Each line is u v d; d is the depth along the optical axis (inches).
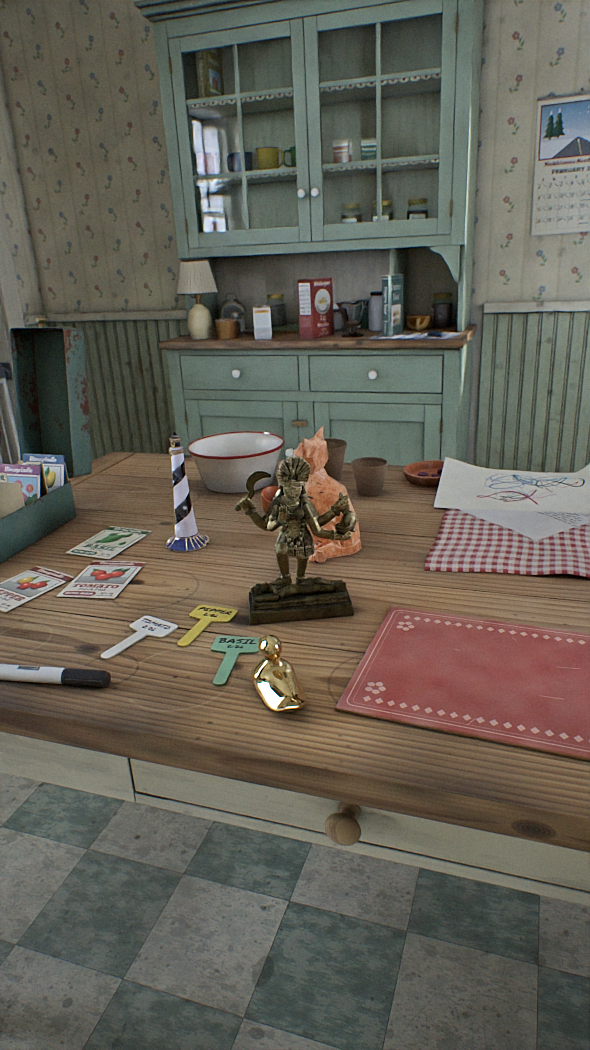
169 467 58.37
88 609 35.27
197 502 49.76
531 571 36.70
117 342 131.69
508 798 22.00
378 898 52.59
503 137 99.95
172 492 52.14
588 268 102.67
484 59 97.23
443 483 49.25
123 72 113.31
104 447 141.60
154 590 36.93
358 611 33.75
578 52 93.62
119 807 62.59
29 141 122.73
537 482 49.24
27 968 48.70
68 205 124.86
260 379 105.32
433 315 106.46
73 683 28.68
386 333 98.85
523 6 93.66
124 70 113.14
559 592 34.59
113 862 56.91
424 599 34.57
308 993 46.13
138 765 29.56
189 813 29.72
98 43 112.86
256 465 50.10
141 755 26.29
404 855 26.71
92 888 54.65
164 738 25.58
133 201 120.79
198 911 52.29
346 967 47.67
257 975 47.44
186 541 41.76
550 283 104.99
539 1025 43.57
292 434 107.01
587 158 97.56
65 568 40.13
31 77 118.40
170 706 27.34
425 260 108.14
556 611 32.85
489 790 22.36
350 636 31.62
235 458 49.00
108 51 112.83
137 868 56.24
